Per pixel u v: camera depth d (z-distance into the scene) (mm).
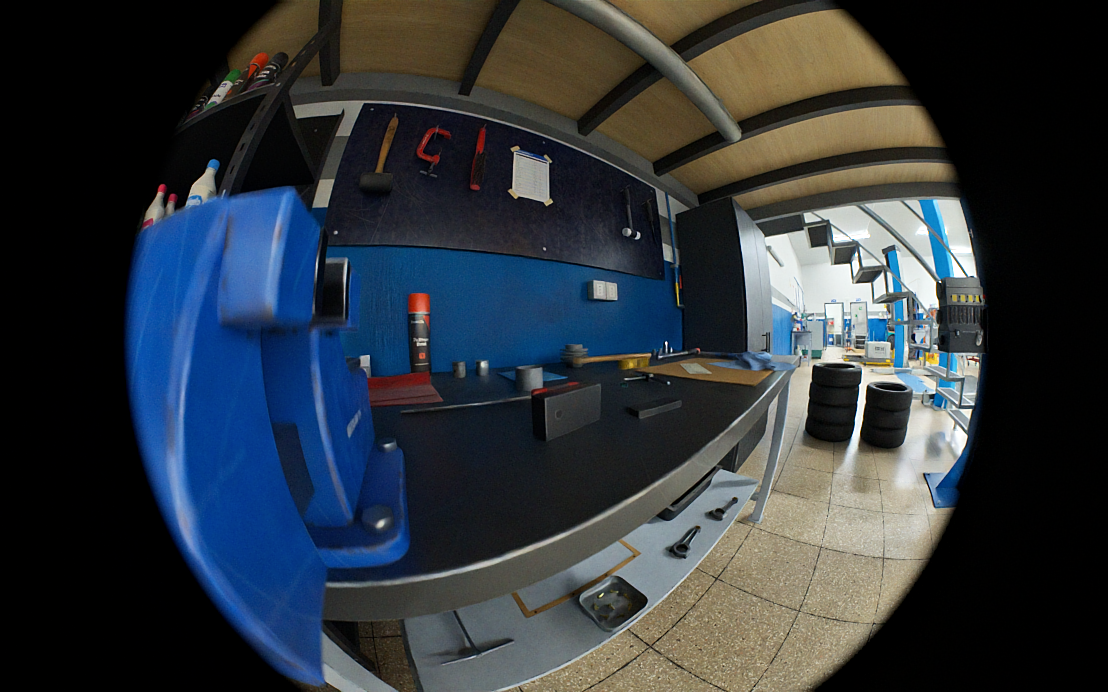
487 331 876
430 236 742
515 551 110
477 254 850
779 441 801
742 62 437
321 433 85
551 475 196
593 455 230
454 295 811
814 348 5310
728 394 395
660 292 1412
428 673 170
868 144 384
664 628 427
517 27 453
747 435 1269
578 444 257
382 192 640
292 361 79
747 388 417
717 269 1299
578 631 353
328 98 434
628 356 764
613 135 1101
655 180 1349
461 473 193
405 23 314
